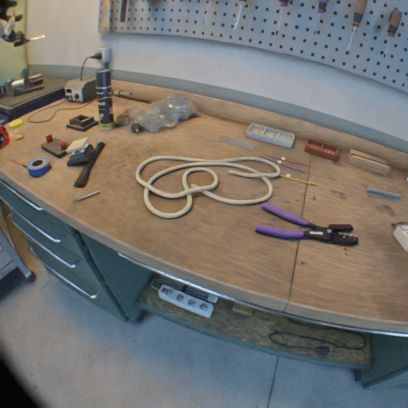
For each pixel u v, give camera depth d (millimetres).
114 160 529
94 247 561
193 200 485
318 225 511
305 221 489
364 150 885
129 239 360
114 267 677
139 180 471
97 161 507
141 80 900
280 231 448
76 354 675
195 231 418
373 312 351
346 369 966
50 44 828
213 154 661
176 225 417
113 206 408
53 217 471
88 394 557
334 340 926
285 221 499
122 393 633
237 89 868
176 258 359
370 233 525
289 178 641
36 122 581
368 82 769
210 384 798
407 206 668
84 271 613
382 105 803
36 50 850
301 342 896
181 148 650
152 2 686
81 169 466
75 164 474
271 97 864
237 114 897
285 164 706
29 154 446
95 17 746
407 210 649
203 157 636
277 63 791
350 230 512
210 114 915
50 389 473
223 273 360
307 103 853
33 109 663
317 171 715
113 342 804
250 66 812
